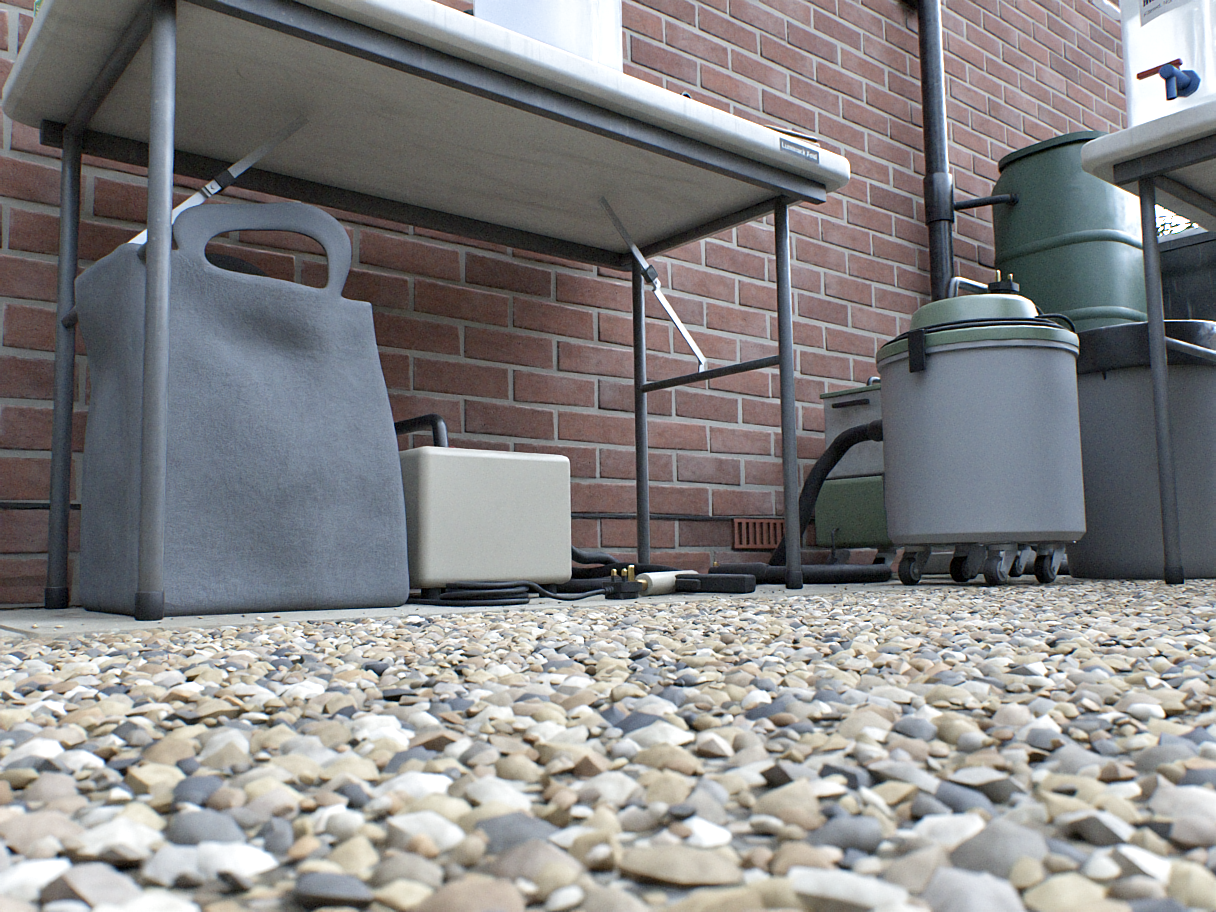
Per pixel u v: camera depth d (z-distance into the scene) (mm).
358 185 1723
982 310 1776
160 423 1052
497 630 843
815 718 370
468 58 1295
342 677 518
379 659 616
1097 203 2841
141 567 1034
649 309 2304
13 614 1241
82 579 1300
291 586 1184
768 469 2516
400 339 1895
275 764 291
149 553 1035
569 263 2169
